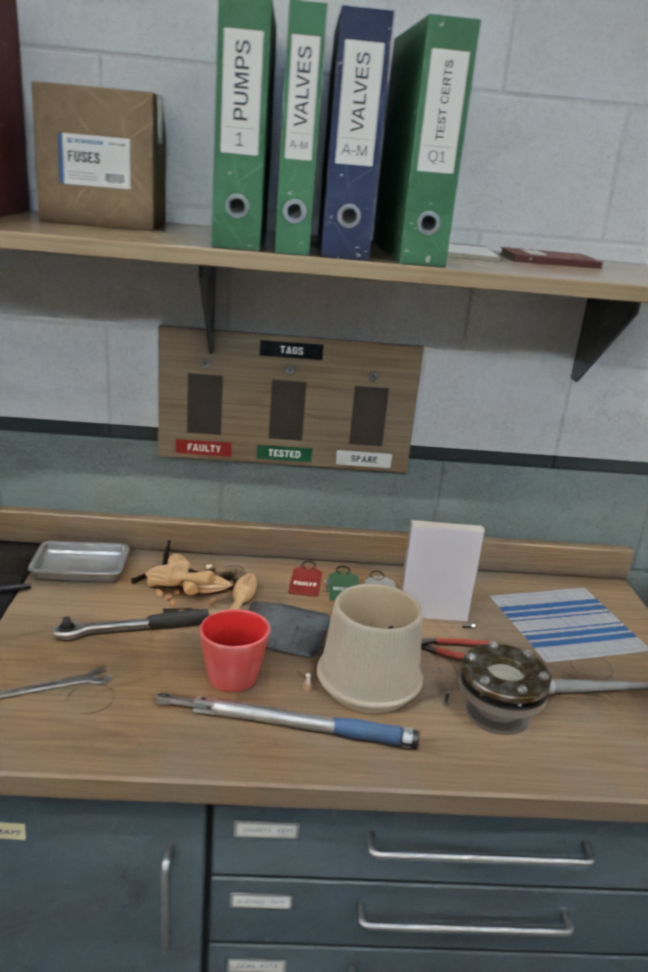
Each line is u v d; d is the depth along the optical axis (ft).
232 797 3.478
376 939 4.046
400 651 3.830
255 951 4.056
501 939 4.073
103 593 4.749
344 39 3.371
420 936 4.046
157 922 3.949
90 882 3.823
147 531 5.221
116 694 3.918
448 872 3.866
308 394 4.957
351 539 5.289
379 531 5.328
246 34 3.362
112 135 3.920
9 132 4.117
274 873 3.834
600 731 3.977
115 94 3.847
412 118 3.585
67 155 3.946
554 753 3.799
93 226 4.063
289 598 4.879
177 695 3.950
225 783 3.452
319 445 5.098
